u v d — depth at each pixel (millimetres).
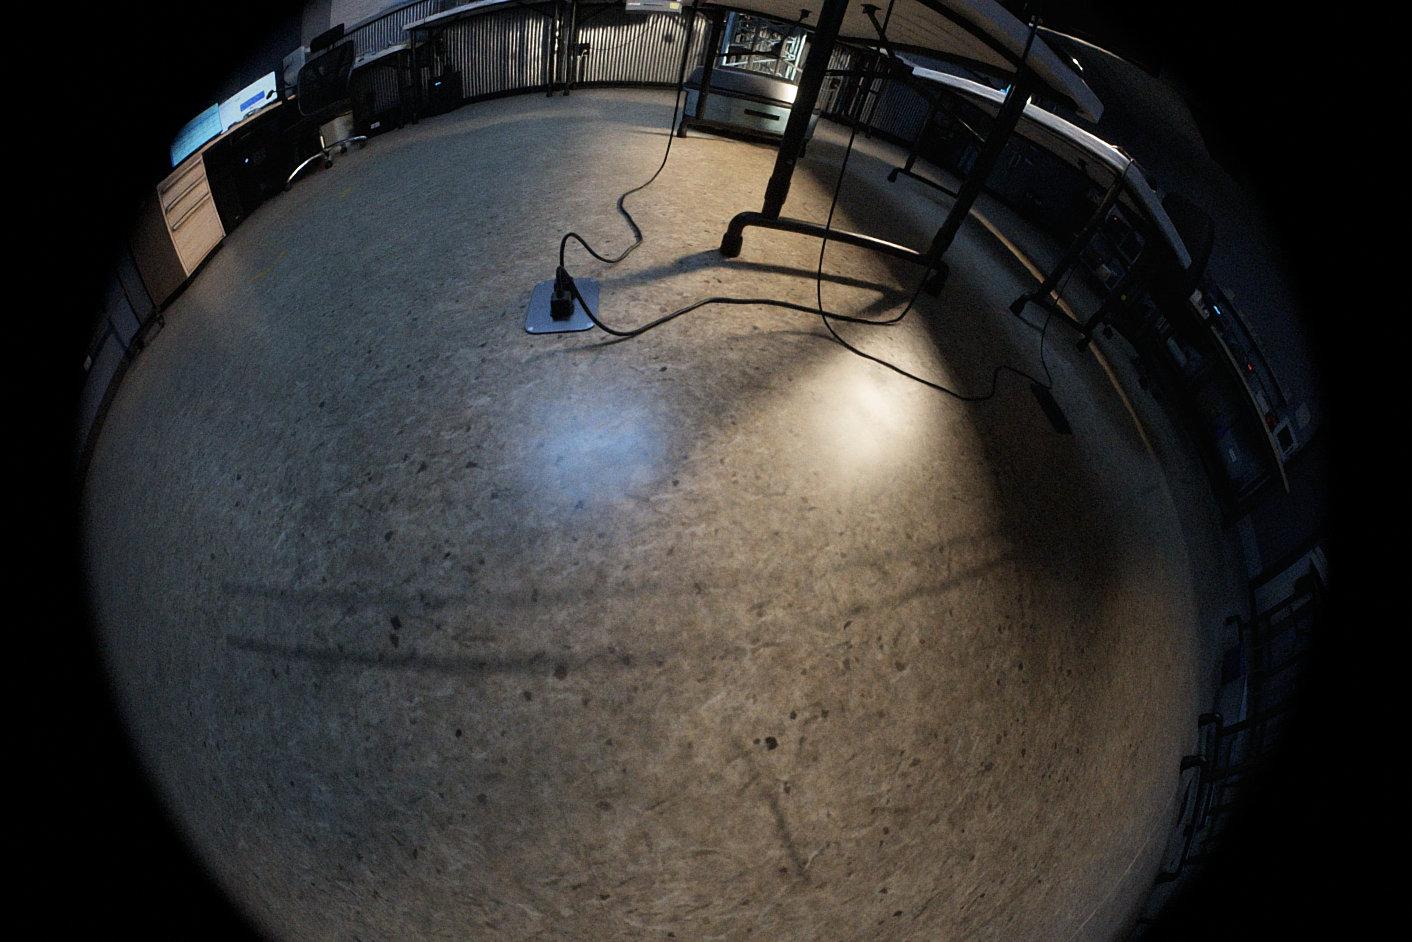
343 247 533
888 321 587
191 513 220
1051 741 297
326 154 927
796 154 434
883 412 484
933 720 307
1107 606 409
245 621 210
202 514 230
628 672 297
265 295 441
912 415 494
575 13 1056
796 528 383
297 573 260
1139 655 373
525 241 559
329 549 282
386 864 152
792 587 354
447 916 142
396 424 361
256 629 213
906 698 316
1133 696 332
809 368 496
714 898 207
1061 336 877
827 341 533
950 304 706
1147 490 621
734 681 307
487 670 275
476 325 447
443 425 371
